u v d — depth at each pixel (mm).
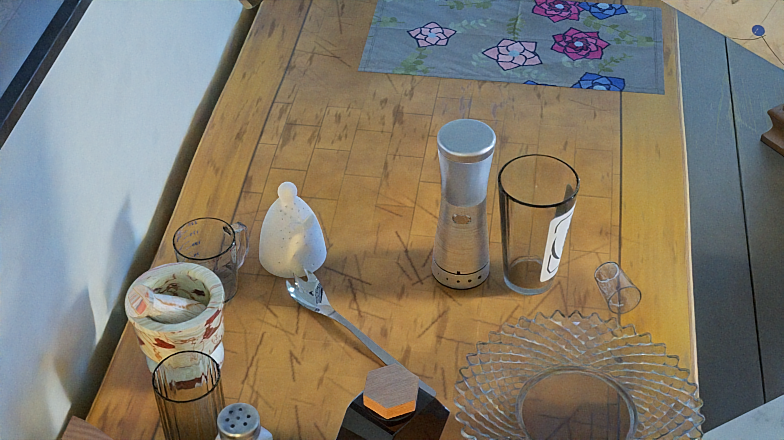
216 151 1544
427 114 1602
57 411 1227
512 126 1580
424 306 1348
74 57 1184
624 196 1474
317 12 1801
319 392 1257
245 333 1320
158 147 1478
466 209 1292
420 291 1366
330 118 1594
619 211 1457
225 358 1294
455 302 1353
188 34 1558
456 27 1767
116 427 1225
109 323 1359
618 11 1797
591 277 1382
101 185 1293
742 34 945
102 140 1283
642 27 1764
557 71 1682
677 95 1640
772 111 2746
